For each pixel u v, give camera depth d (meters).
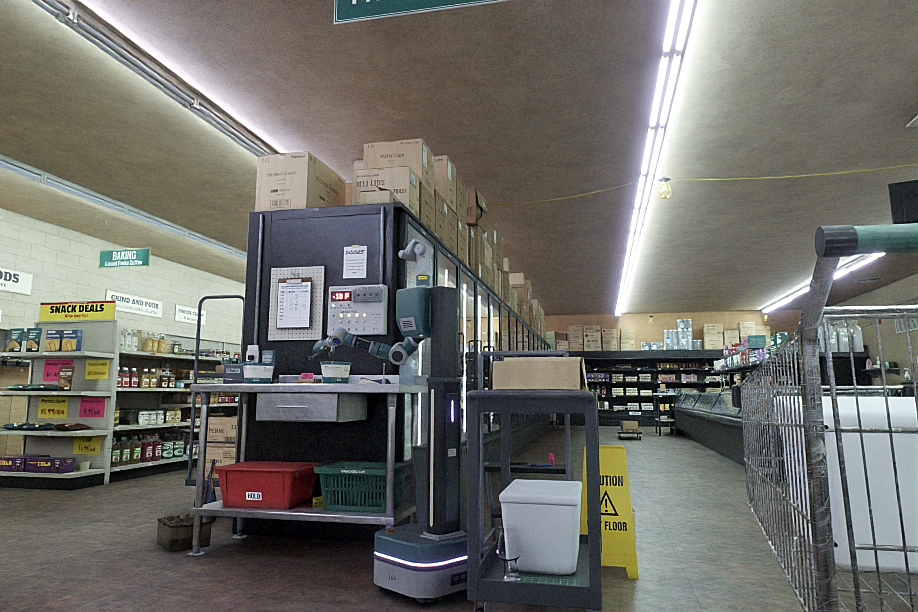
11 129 5.659
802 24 4.012
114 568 3.063
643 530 3.962
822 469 0.738
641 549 3.476
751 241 9.692
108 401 5.964
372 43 4.248
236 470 3.372
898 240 0.649
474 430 2.208
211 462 4.519
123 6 3.851
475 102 5.102
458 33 4.126
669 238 9.524
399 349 3.122
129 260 8.351
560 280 13.074
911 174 6.728
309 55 4.401
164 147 6.062
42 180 6.708
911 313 0.764
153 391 7.216
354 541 3.640
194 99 4.949
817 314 0.738
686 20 3.804
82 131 5.697
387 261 3.854
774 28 4.057
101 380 6.035
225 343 8.631
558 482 2.697
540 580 2.254
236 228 9.035
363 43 4.248
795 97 4.997
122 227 9.003
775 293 14.648
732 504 4.913
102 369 6.049
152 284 10.770
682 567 3.117
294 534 3.739
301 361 3.887
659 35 4.141
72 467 5.643
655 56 4.398
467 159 6.344
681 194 7.428
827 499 0.734
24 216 8.395
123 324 10.087
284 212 4.060
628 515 3.015
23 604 2.539
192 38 4.196
